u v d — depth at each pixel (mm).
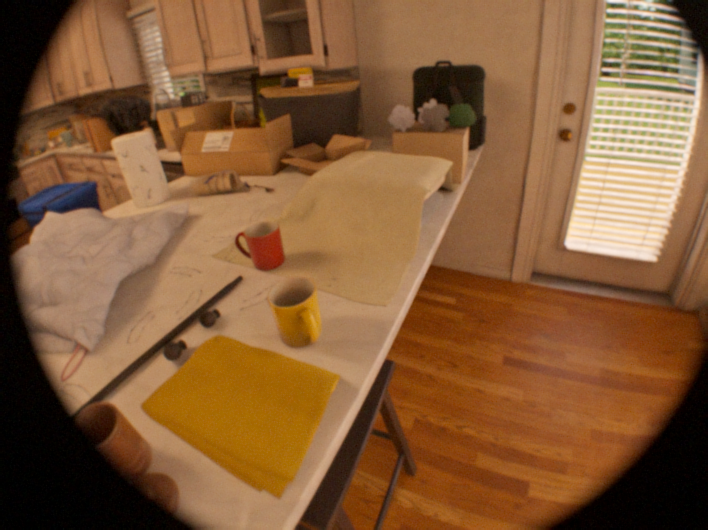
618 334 1539
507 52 1492
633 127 1453
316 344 564
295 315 520
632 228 1627
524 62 1480
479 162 1791
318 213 939
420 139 1140
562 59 1403
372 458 1143
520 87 1537
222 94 2358
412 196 793
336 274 744
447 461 1110
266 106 1577
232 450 390
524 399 1302
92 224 836
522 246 1880
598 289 1855
